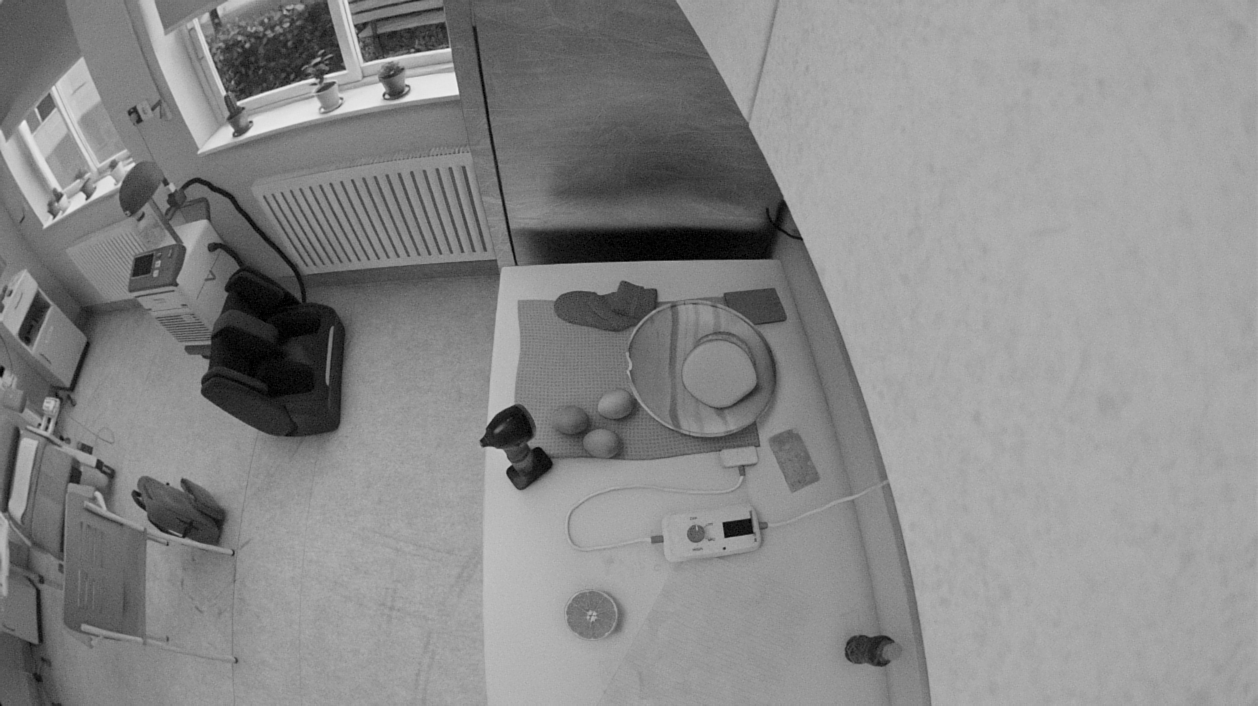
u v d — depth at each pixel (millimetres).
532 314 805
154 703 605
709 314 782
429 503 1414
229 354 1210
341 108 1214
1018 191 63
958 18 67
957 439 84
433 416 1603
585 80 617
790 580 569
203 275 1278
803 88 147
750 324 758
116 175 1031
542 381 730
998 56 60
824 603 548
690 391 702
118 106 799
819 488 652
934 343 93
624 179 786
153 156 1058
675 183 803
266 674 925
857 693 463
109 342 1560
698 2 269
